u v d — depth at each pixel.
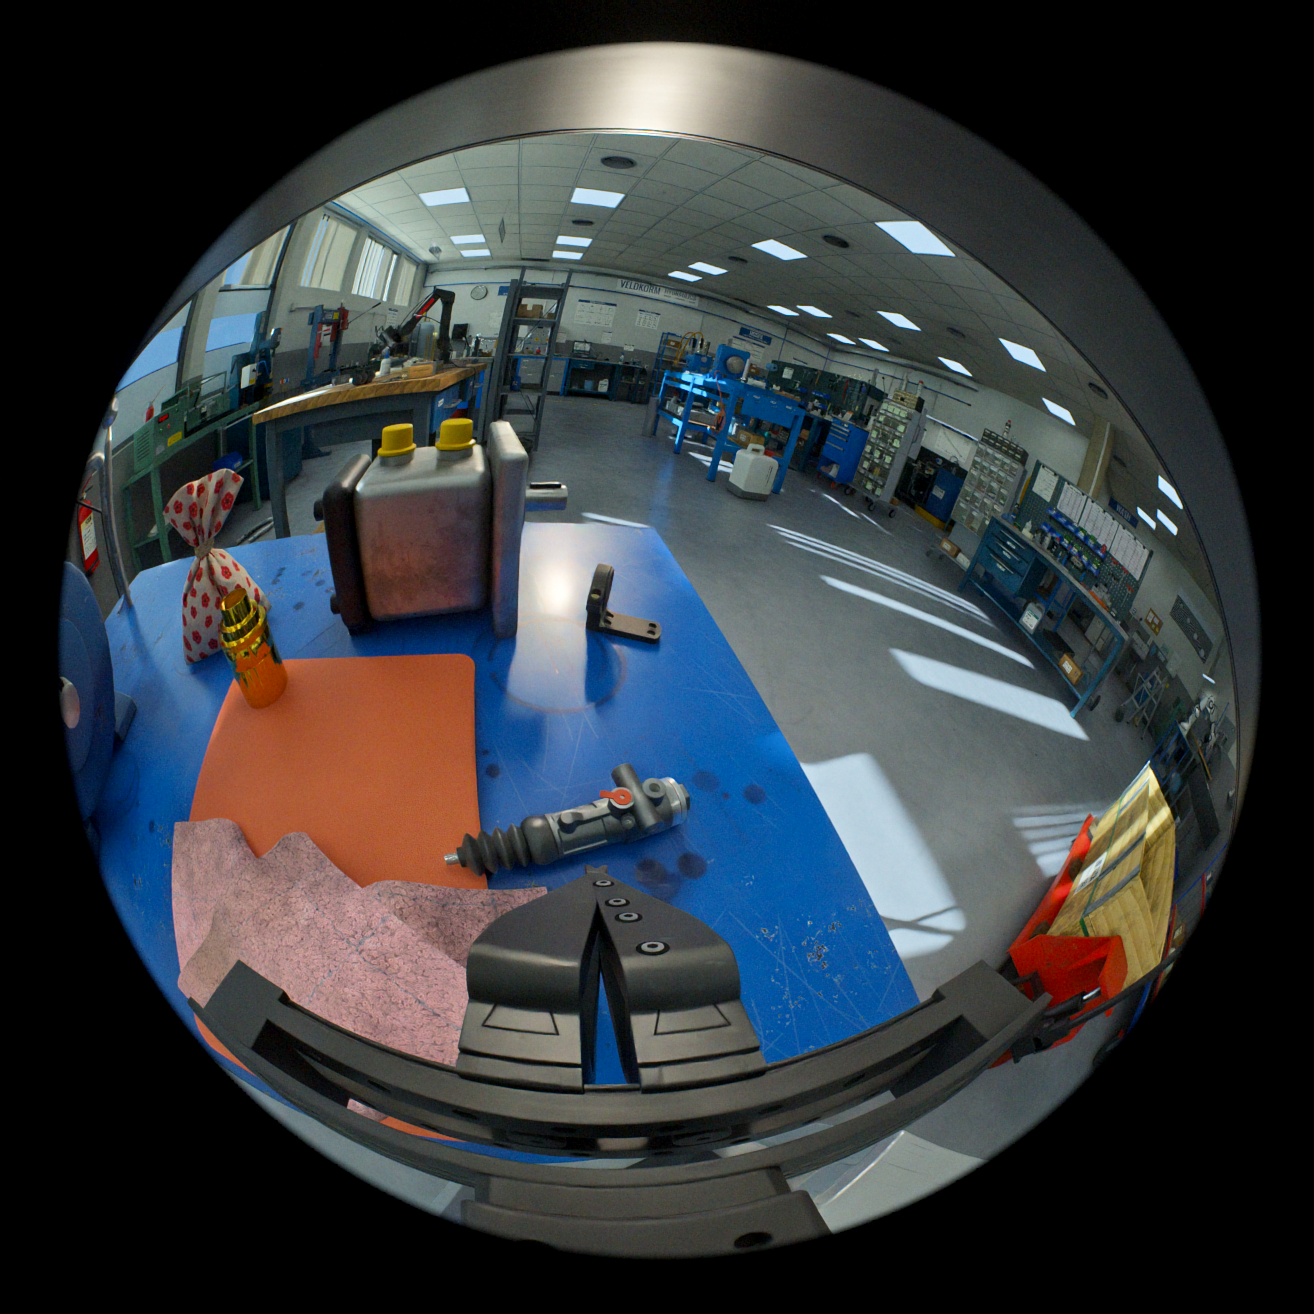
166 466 0.726
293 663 0.196
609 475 3.109
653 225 3.205
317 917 0.087
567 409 5.768
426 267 4.477
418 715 0.202
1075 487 2.124
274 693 0.168
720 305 7.023
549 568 0.352
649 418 4.622
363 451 2.941
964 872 0.972
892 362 6.546
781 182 1.484
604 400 7.578
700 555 2.261
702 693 0.273
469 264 4.857
